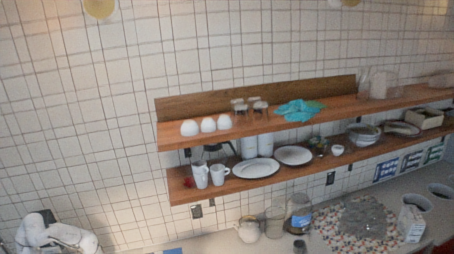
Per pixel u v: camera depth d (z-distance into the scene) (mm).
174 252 1485
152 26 1078
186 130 1044
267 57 1289
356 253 1364
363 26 1377
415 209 1416
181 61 1177
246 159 1383
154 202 1430
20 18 899
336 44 1373
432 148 2059
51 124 1102
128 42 1074
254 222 1590
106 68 1089
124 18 1030
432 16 1498
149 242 1535
